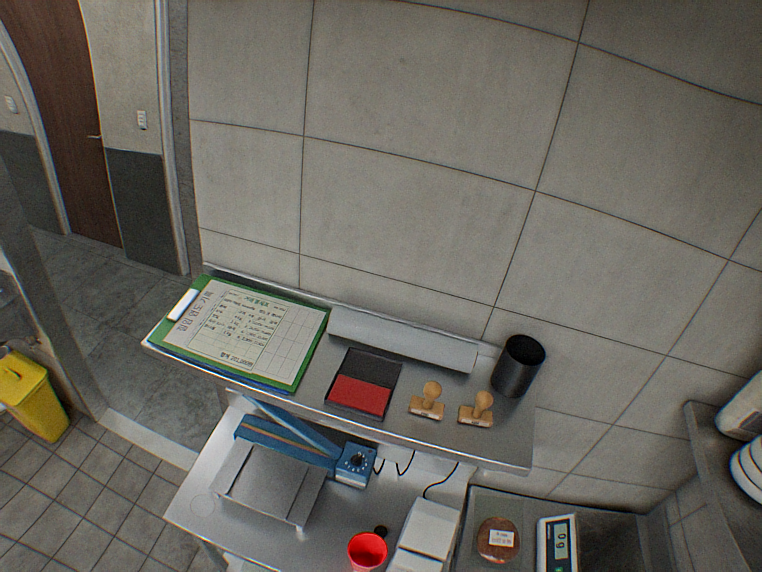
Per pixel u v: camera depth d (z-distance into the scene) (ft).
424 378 2.686
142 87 7.065
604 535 3.164
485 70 1.877
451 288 2.699
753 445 1.957
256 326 2.781
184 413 7.098
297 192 2.580
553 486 3.750
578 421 3.115
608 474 3.448
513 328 2.751
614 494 3.630
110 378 7.316
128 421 6.699
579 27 1.611
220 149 2.530
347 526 3.465
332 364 2.680
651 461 3.203
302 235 2.764
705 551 2.749
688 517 3.057
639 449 3.144
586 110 1.841
